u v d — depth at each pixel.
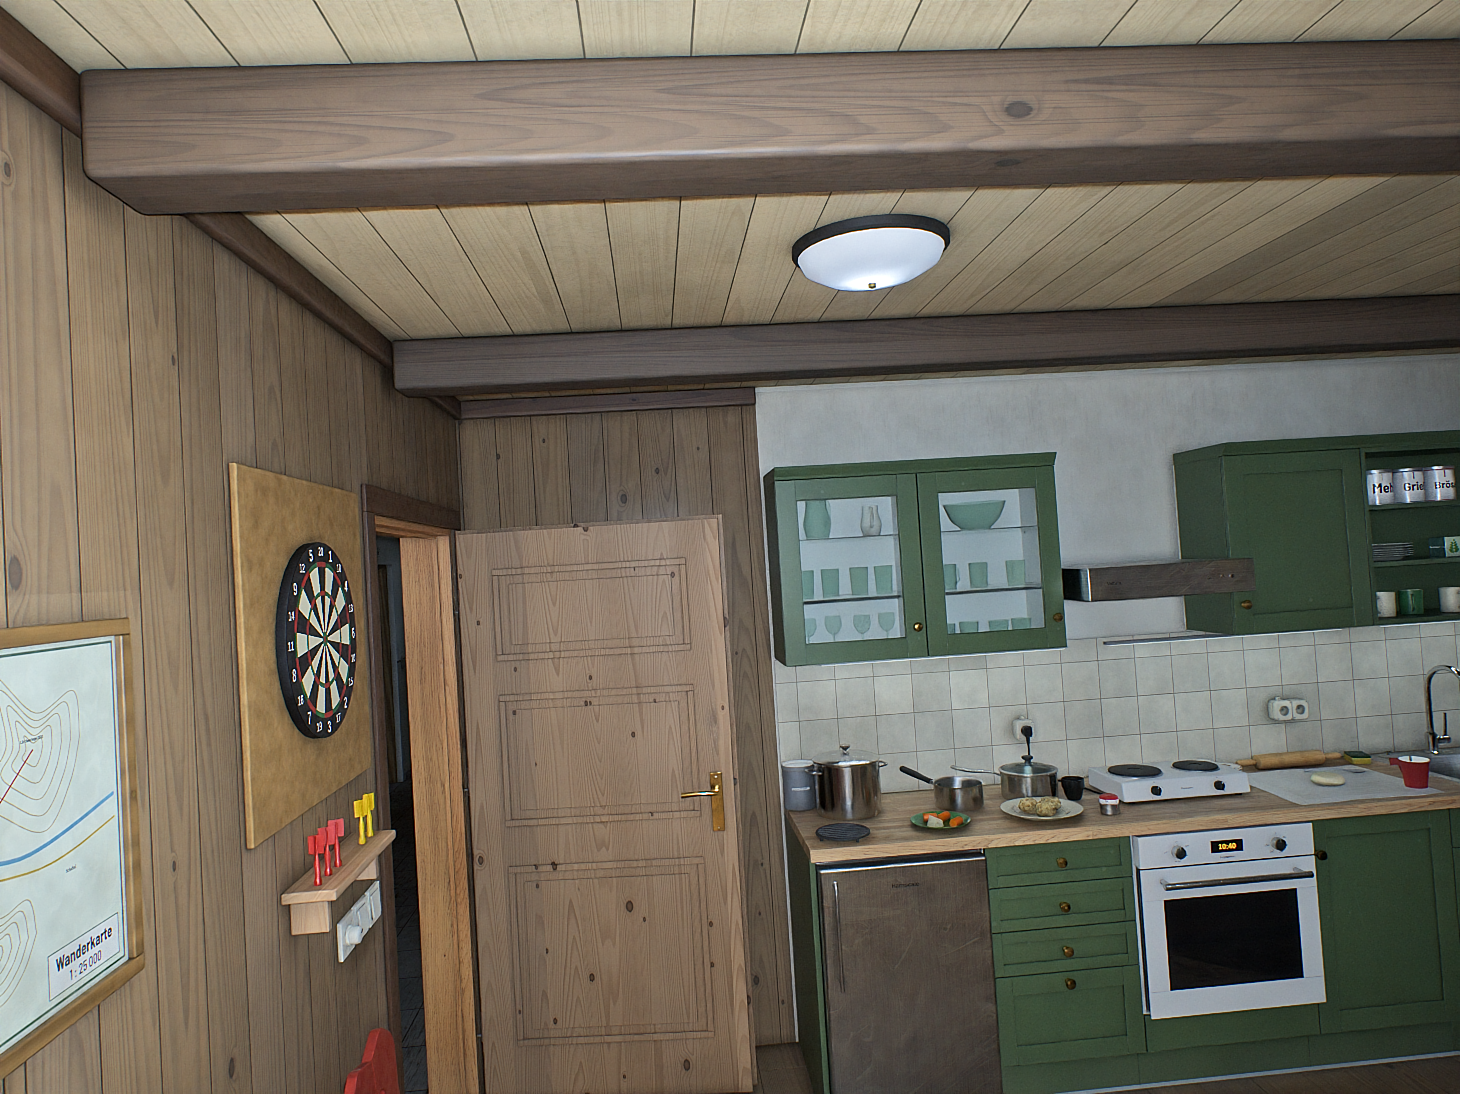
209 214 1.517
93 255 1.237
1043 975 3.027
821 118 1.234
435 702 3.321
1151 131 1.266
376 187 1.254
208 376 1.544
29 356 1.096
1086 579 3.219
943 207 1.837
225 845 1.506
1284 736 3.704
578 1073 3.233
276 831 1.671
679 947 3.229
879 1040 2.943
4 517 1.037
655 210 1.760
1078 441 3.694
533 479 3.540
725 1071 3.216
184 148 1.176
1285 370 3.764
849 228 1.868
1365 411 3.782
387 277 2.049
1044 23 1.209
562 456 3.550
